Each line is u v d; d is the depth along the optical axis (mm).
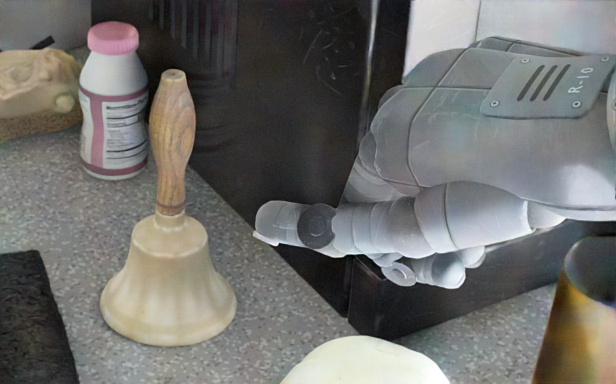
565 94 444
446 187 462
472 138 455
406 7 682
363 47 724
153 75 963
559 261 847
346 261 794
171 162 773
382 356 656
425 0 680
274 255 890
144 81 929
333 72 756
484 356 815
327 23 749
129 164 948
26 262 818
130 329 806
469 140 456
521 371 804
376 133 477
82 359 790
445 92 475
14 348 751
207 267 815
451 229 464
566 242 841
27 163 966
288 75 799
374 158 479
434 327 836
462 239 465
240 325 826
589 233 850
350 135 756
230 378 784
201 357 799
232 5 838
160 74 952
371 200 497
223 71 869
